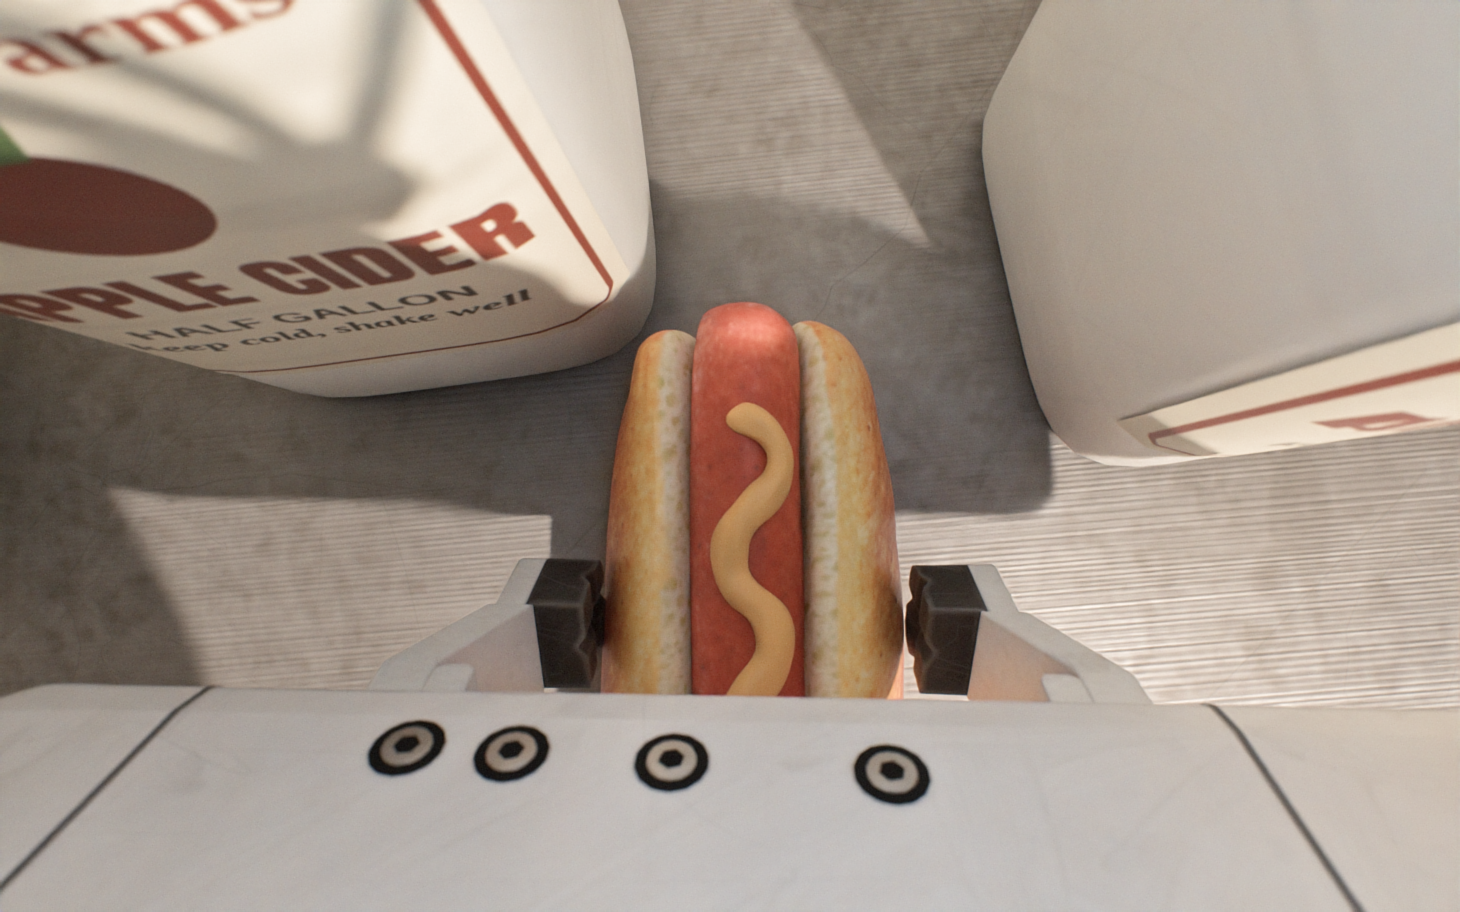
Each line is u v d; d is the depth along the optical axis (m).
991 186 0.170
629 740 0.090
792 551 0.132
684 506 0.136
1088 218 0.129
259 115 0.066
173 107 0.063
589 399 0.180
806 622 0.136
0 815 0.081
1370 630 0.170
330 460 0.181
